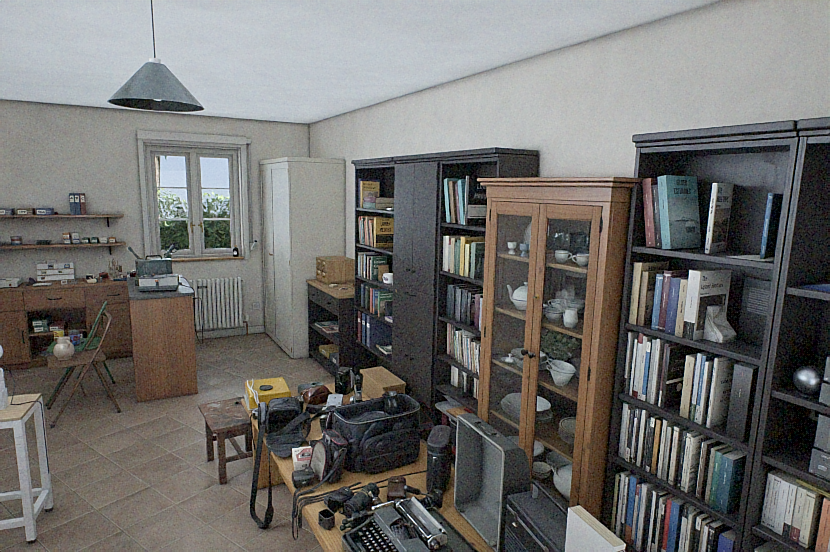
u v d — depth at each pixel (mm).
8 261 5390
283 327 5997
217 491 3244
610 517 2462
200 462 3577
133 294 4440
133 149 5760
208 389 4852
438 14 2371
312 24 2558
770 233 1889
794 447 1887
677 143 2001
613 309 2298
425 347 3774
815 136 1622
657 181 2175
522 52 2990
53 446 3749
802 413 1920
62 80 4123
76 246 5461
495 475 2236
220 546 2751
